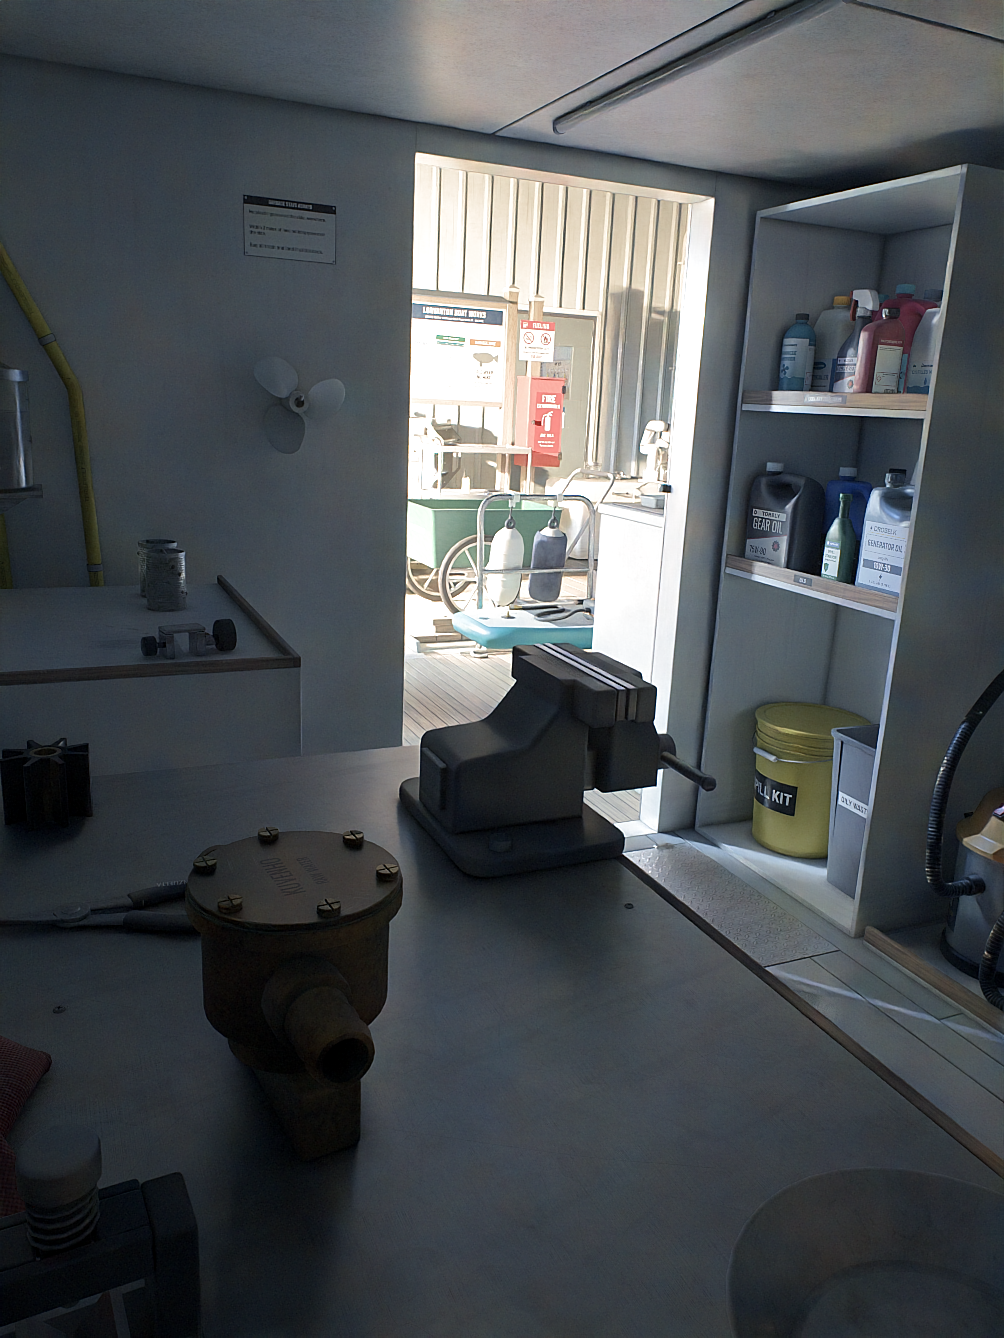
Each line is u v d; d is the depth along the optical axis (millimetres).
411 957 604
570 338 9932
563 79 1908
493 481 10002
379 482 2433
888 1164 455
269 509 2343
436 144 2292
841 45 1663
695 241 2692
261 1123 461
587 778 795
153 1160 436
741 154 2399
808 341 2672
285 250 2216
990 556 2350
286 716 1615
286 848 476
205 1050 510
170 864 705
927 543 2259
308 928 411
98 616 1883
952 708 2425
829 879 2728
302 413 2319
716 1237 410
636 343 10262
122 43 1829
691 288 2721
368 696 2559
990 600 2386
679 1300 380
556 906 673
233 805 810
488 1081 497
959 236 2084
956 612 2350
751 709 3033
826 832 2859
